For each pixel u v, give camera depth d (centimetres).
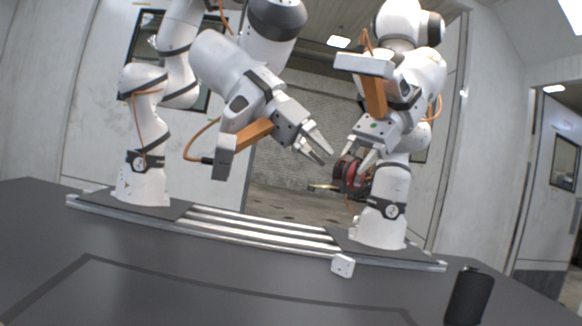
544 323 59.9
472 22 242.3
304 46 909.4
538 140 246.3
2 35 189.3
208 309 50.1
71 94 224.2
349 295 67.5
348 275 78.1
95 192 92.5
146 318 42.4
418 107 54.7
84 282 46.4
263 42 54.3
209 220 98.2
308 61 1052.3
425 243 274.1
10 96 209.7
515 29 231.3
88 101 228.9
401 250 100.4
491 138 252.1
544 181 252.8
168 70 92.0
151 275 56.9
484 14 241.0
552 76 212.6
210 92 237.5
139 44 994.6
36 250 50.6
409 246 108.3
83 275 48.5
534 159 249.4
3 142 213.2
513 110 251.9
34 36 208.6
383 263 93.0
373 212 100.9
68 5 209.4
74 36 213.5
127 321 40.1
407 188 100.1
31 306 34.2
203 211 108.5
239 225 99.1
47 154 221.0
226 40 54.5
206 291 56.4
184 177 242.2
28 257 46.8
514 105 251.6
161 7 226.8
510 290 84.5
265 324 49.3
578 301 332.0
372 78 49.0
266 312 53.5
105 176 236.3
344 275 78.4
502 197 258.6
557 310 68.8
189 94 96.6
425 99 55.6
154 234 80.5
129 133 235.0
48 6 206.9
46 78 214.5
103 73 227.9
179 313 46.5
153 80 87.0
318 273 78.2
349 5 633.4
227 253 79.5
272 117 53.6
